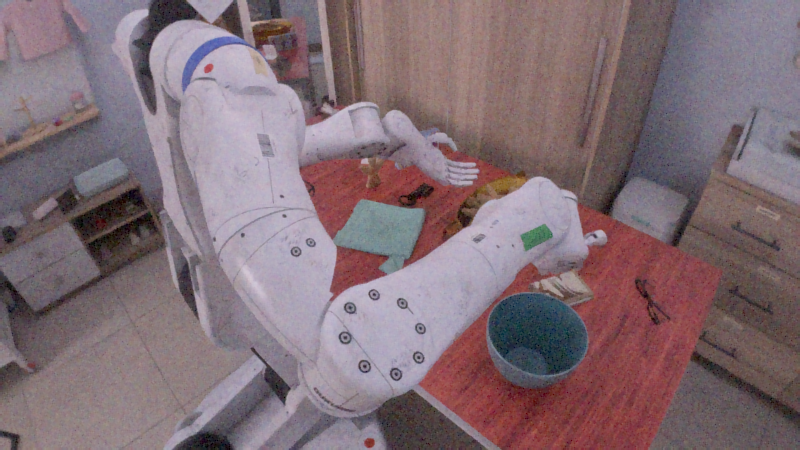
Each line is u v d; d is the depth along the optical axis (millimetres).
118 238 2258
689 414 1428
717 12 1289
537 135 1411
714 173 1168
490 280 397
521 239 448
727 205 1185
